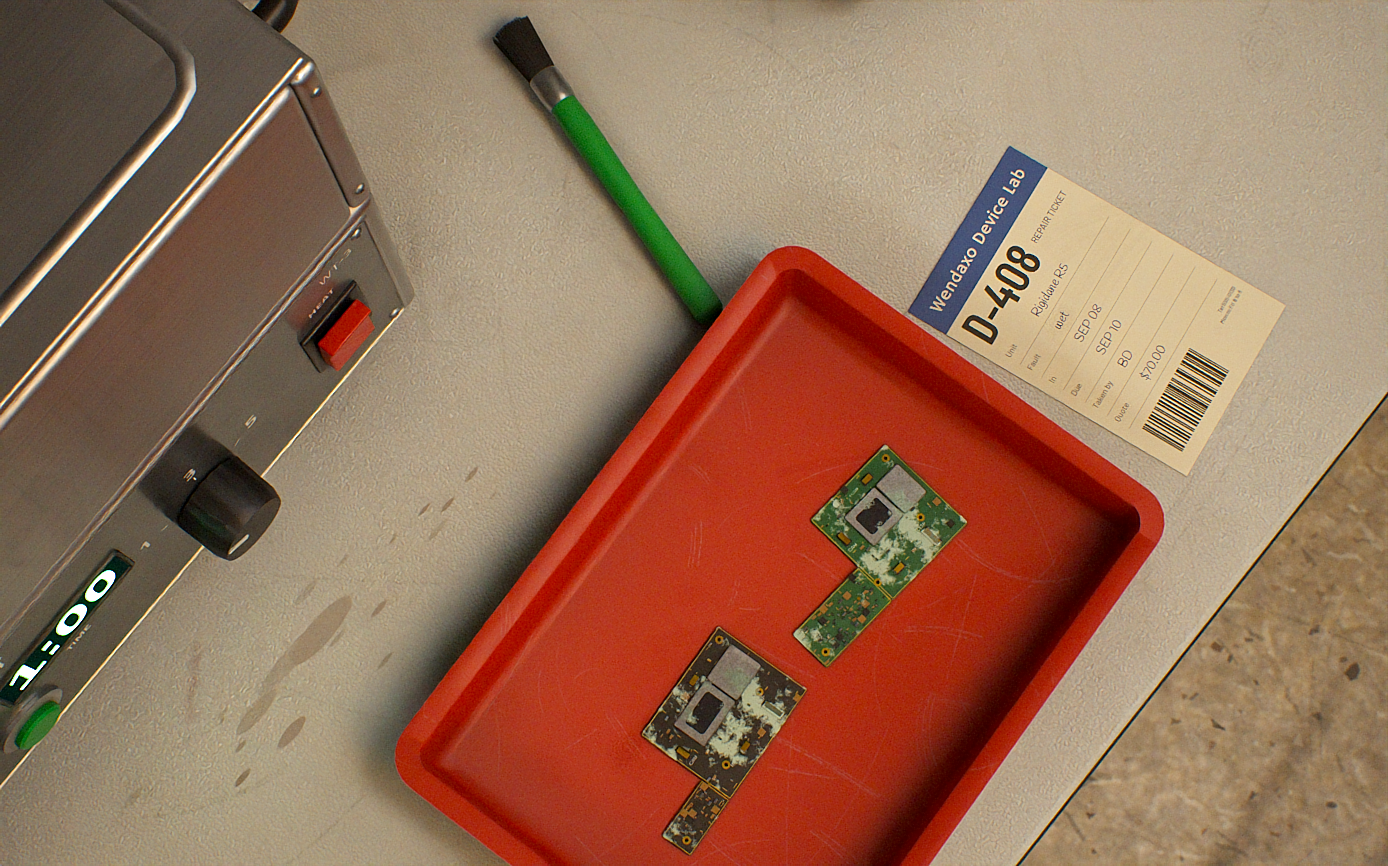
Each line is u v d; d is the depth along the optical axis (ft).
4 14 2.020
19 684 2.419
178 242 2.019
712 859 2.621
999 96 2.809
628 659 2.667
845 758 2.642
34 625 2.345
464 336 2.758
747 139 2.802
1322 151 2.790
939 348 2.647
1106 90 2.809
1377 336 2.744
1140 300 2.755
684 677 2.658
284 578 2.704
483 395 2.744
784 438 2.716
